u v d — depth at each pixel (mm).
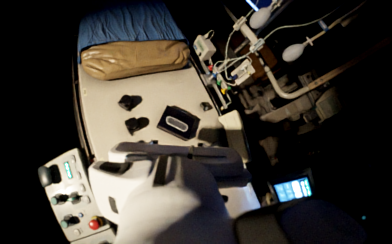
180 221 58
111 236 260
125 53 401
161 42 493
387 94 897
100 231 259
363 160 1324
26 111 667
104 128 367
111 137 370
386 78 704
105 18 396
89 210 262
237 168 170
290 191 484
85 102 357
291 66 696
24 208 441
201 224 60
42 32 857
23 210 428
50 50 897
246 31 418
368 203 1225
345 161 1660
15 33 620
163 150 198
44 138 724
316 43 535
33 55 772
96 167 103
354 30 339
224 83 584
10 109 564
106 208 103
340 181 1758
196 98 574
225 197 127
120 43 403
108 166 108
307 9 502
